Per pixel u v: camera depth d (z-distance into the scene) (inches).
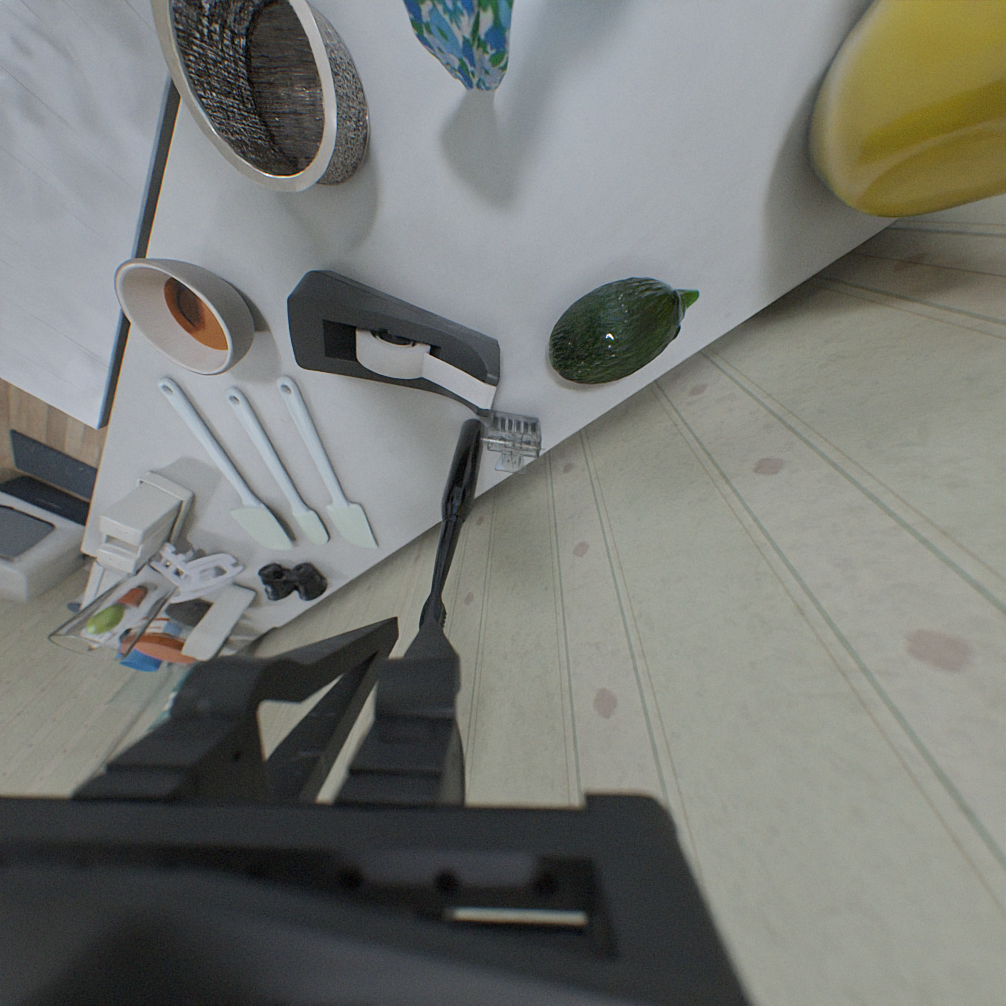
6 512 57.88
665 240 8.83
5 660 63.88
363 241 9.27
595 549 9.67
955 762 3.87
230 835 2.01
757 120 7.30
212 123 6.37
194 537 19.89
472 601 12.37
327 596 26.22
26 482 61.13
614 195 8.28
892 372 6.87
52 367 13.88
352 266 9.70
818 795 4.41
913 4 4.86
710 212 8.39
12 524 57.78
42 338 13.03
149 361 12.19
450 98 7.36
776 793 4.66
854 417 6.87
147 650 25.81
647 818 2.02
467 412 12.80
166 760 2.50
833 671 4.97
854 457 6.44
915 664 4.49
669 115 7.33
